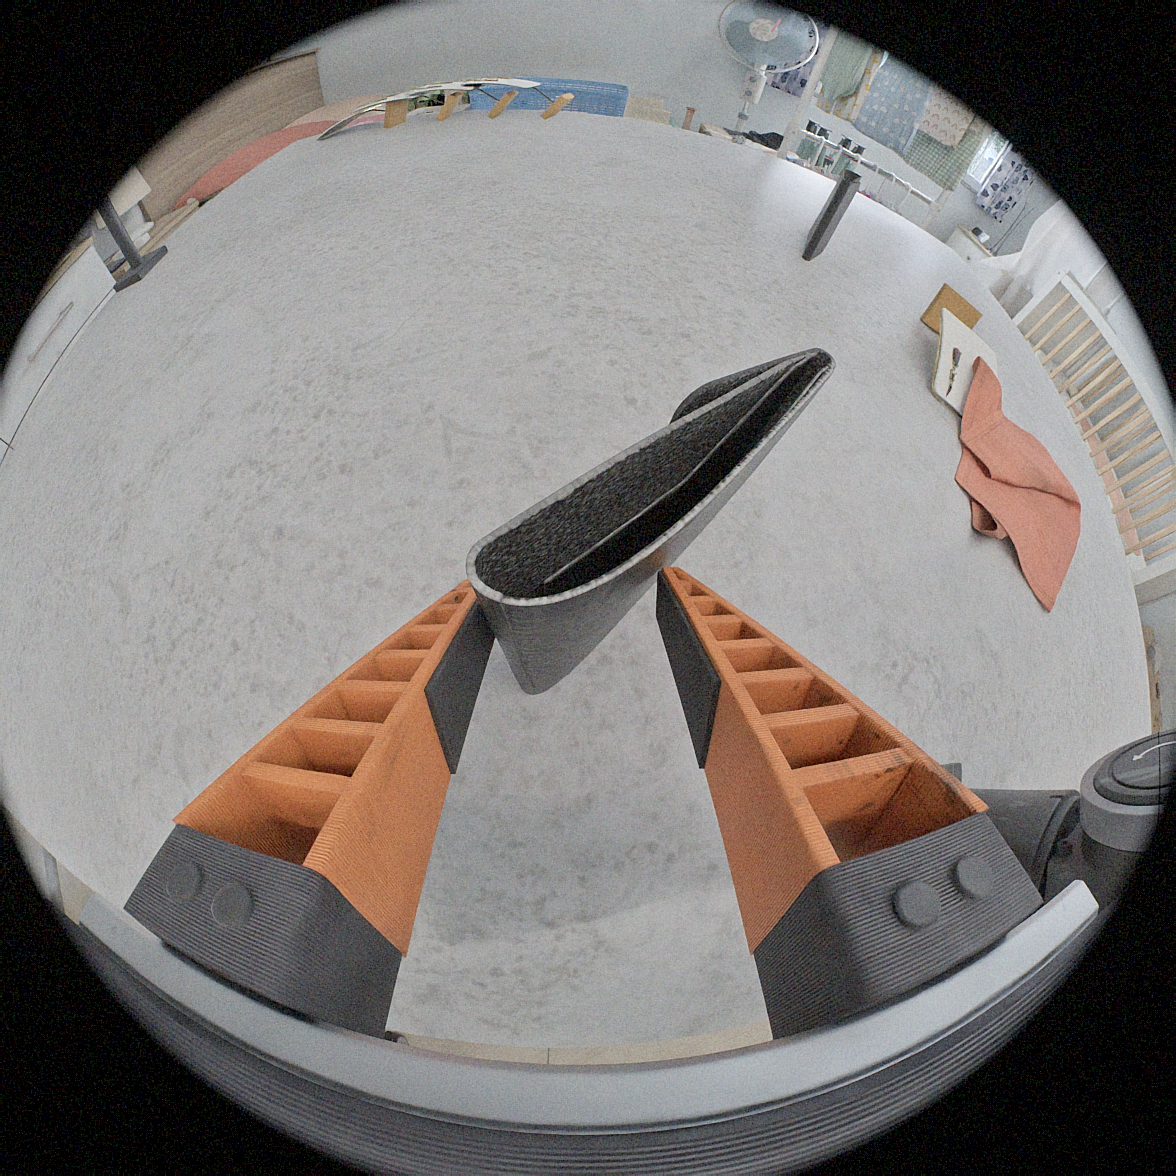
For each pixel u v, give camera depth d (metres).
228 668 0.130
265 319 0.187
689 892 0.126
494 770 0.133
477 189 0.255
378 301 0.196
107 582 0.129
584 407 0.182
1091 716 0.171
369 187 0.256
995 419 0.214
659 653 0.152
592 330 0.200
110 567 0.131
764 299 0.233
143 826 0.101
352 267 0.207
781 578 0.167
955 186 0.381
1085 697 0.175
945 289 0.235
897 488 0.194
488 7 0.600
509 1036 0.100
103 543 0.134
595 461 0.173
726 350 0.207
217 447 0.157
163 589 0.134
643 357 0.197
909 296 0.294
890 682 0.158
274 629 0.137
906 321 0.269
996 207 0.966
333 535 0.151
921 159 0.427
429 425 0.171
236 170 0.592
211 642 0.132
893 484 0.194
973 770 0.149
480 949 0.112
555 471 0.170
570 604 0.063
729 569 0.165
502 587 0.078
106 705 0.113
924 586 0.177
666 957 0.117
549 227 0.236
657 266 0.230
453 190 0.253
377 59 0.782
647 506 0.100
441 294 0.200
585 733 0.140
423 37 0.717
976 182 0.933
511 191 0.256
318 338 0.183
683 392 0.192
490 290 0.204
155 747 0.114
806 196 0.358
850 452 0.196
